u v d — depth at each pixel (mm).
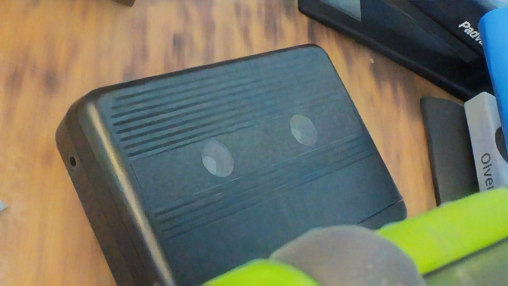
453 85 346
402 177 303
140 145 202
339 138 247
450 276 73
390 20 340
